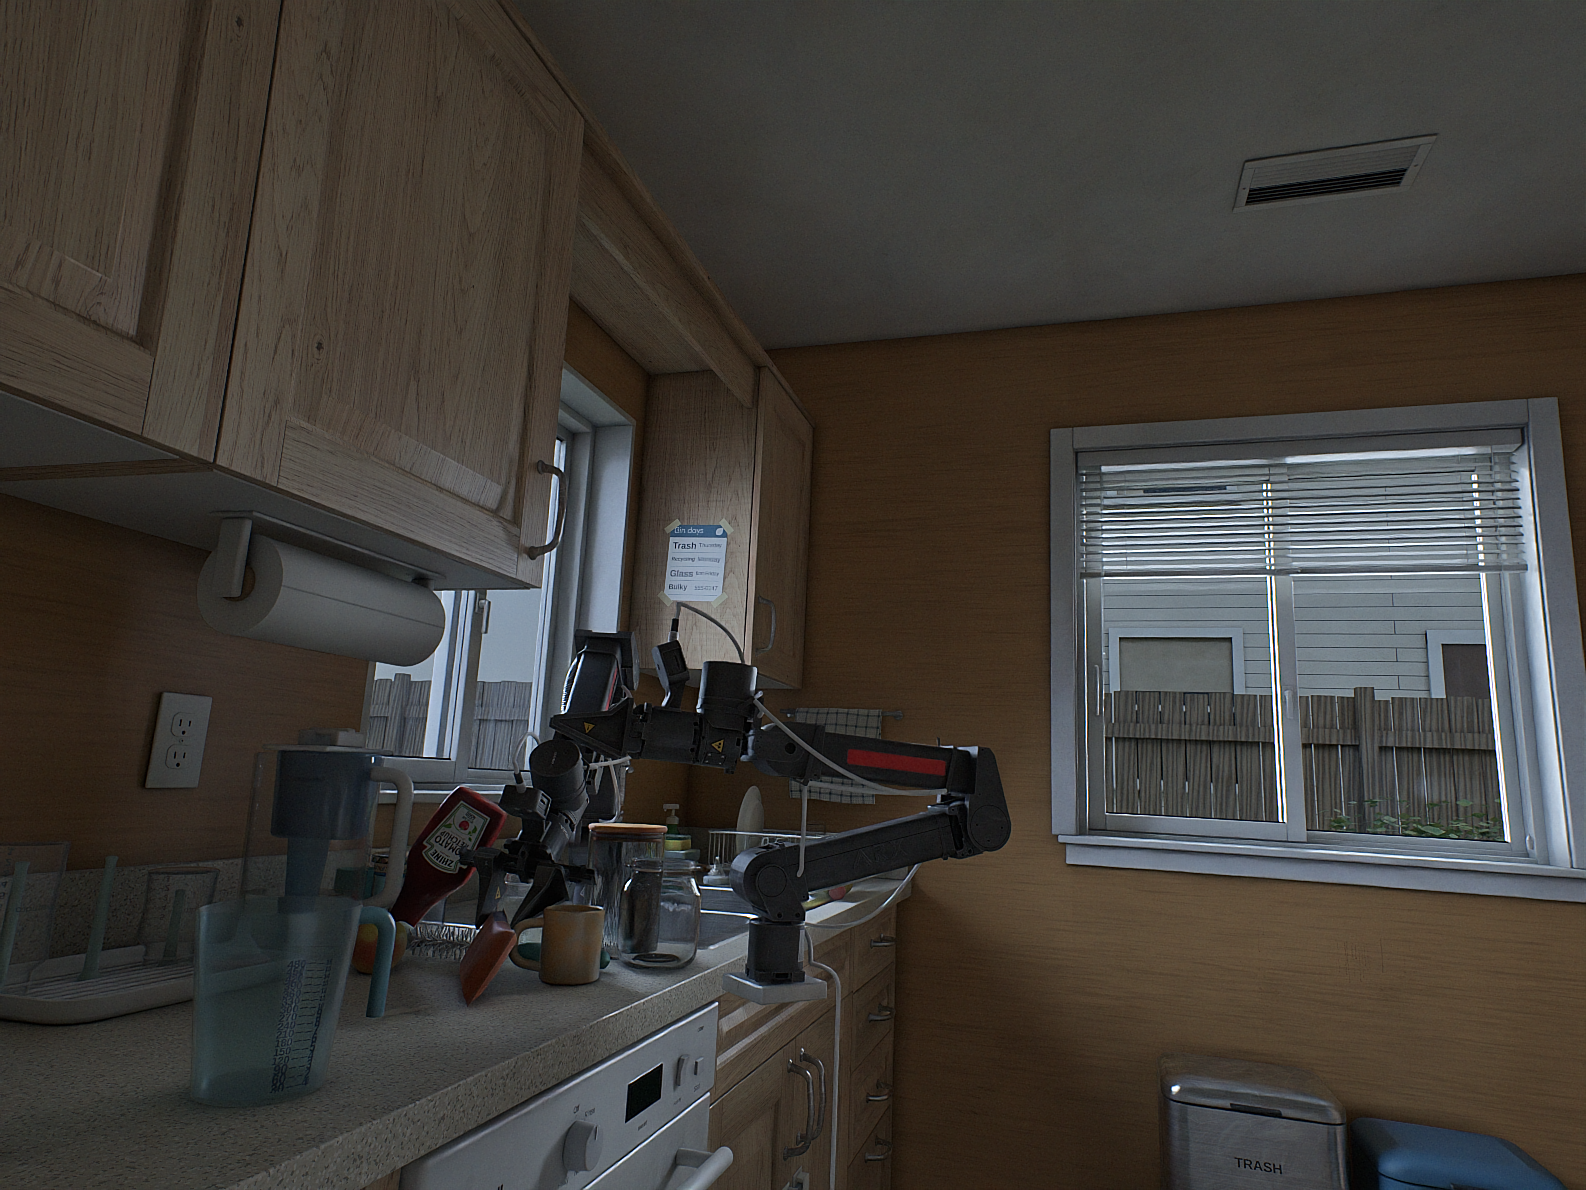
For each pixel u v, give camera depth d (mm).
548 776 1180
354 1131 630
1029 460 2677
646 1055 1078
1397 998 2214
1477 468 2507
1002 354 2757
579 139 1562
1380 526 2443
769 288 2606
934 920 2516
